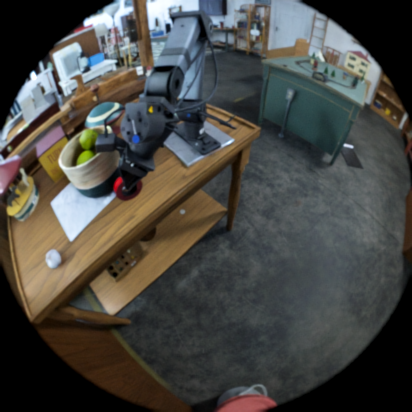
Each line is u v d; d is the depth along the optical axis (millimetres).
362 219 1282
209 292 1053
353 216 1306
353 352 676
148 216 470
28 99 1373
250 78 2939
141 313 966
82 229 452
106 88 796
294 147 1784
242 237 1256
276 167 1618
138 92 926
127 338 861
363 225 1249
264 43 3784
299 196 1436
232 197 972
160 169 568
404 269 937
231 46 4671
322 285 1021
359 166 1644
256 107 2247
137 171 405
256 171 1590
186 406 576
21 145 538
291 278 1074
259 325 919
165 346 851
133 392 449
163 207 499
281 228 1283
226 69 3254
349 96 1103
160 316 962
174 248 1011
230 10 3601
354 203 1381
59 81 1820
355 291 951
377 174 1598
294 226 1287
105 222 466
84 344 522
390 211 1305
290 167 1619
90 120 582
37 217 471
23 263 370
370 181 1533
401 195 1417
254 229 1287
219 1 3325
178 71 325
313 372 668
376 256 1073
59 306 393
